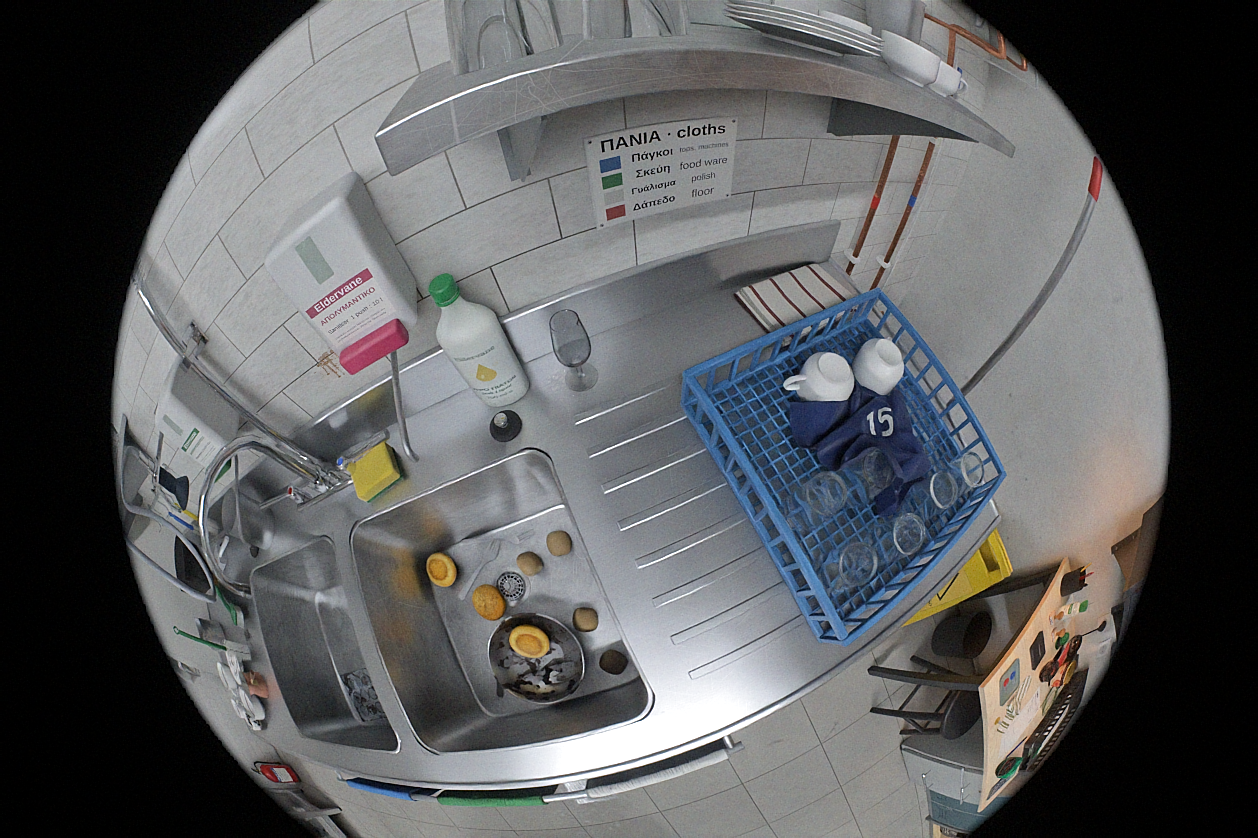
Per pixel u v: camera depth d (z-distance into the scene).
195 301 0.185
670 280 0.612
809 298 0.665
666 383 0.606
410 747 0.355
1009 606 0.787
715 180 0.479
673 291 0.638
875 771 0.827
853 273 0.836
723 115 0.384
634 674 0.638
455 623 0.683
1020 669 0.400
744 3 0.125
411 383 0.548
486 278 0.482
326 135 0.192
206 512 0.231
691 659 0.438
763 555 0.490
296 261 0.231
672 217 0.522
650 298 0.631
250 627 0.401
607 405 0.595
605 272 0.569
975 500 0.458
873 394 0.559
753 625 0.453
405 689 0.431
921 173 0.526
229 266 0.209
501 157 0.341
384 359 0.502
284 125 0.136
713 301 0.678
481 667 0.641
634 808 0.888
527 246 0.469
